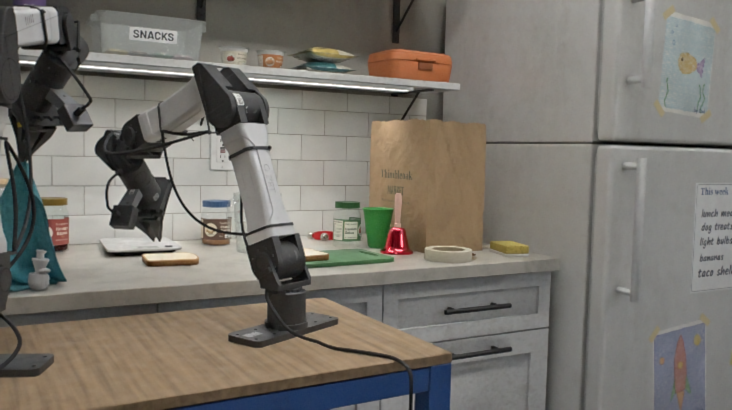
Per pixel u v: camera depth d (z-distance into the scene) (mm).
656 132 1711
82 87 1113
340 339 1087
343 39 2101
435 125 1745
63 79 1159
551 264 1727
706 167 1813
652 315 1753
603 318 1674
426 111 2264
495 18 2006
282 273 1101
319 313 1258
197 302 1328
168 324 1153
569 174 1761
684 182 1775
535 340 1754
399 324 1563
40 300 1172
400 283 1518
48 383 855
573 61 1744
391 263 1594
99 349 1003
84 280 1305
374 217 1812
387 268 1524
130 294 1242
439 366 1021
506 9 1964
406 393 997
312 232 1990
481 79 2066
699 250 1822
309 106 2053
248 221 1130
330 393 934
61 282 1281
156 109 1254
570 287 1762
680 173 1765
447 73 2028
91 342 1037
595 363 1693
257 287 1357
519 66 1919
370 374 962
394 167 1887
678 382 1820
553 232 1812
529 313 1748
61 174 1742
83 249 1691
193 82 1185
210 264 1519
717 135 1825
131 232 1834
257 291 1358
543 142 1845
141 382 867
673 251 1774
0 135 924
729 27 1816
